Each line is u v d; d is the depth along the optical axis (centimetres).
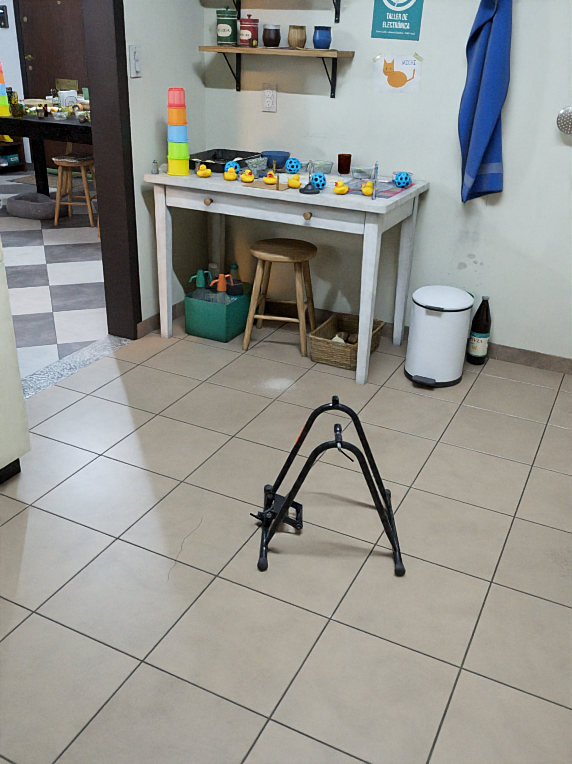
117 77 288.8
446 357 297.4
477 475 243.6
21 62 675.0
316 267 355.4
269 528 214.5
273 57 324.6
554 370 321.1
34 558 199.3
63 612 181.4
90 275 425.0
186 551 203.9
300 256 311.4
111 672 165.0
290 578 195.1
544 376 316.5
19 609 181.8
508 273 314.5
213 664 168.0
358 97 314.4
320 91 320.9
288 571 197.6
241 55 331.0
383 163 320.6
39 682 161.9
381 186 295.8
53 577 192.7
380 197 278.8
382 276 341.5
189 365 316.0
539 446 262.3
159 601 185.9
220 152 350.1
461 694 162.3
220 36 319.8
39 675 163.6
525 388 305.1
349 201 271.4
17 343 332.2
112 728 151.8
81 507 221.0
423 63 297.2
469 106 285.8
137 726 152.4
